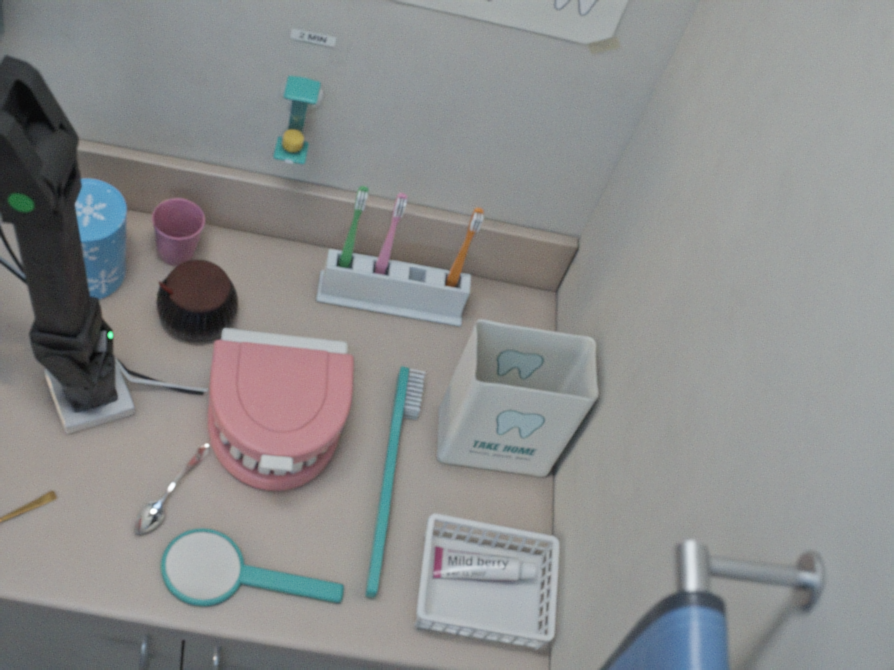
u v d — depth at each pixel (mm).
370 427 1376
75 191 1037
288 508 1292
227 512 1272
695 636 662
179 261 1432
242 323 1418
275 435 1233
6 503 1214
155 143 1400
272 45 1261
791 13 920
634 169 1301
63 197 1002
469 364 1267
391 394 1409
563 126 1335
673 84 1210
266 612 1216
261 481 1279
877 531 654
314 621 1223
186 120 1364
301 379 1280
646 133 1279
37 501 1221
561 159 1380
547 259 1504
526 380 1364
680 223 1110
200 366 1369
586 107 1308
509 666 1244
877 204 726
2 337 1328
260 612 1215
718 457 912
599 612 1128
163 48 1272
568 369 1344
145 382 1314
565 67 1261
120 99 1341
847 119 789
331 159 1406
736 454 879
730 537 859
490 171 1405
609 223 1365
